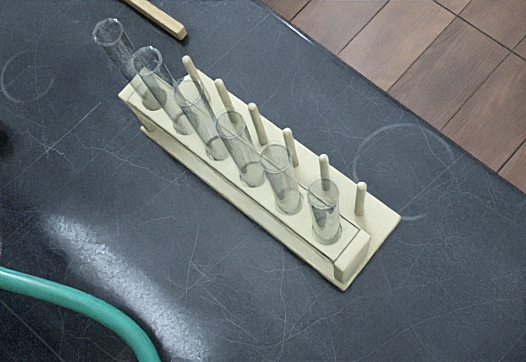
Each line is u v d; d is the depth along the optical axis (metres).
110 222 0.470
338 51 1.391
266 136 0.452
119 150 0.488
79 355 0.441
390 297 0.425
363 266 0.426
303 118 0.475
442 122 1.306
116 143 0.490
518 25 1.352
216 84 0.409
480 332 0.410
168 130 0.409
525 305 0.412
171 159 0.480
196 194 0.468
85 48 0.522
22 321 0.455
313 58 0.490
